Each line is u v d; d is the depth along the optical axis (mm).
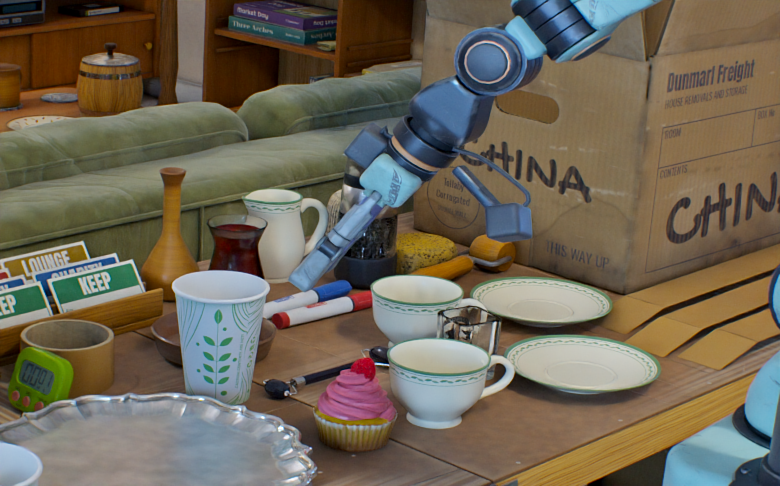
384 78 2300
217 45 5060
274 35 4894
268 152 2056
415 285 1627
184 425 1365
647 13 2160
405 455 1368
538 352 1574
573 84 1761
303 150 2078
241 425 1366
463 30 1850
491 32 1093
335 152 2093
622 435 1449
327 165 2064
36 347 1408
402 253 1795
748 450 1063
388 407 1379
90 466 1281
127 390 1468
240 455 1316
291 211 1740
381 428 1363
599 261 1788
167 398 1399
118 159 1961
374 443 1369
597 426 1444
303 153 2065
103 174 1927
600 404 1491
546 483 1386
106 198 1850
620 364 1562
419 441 1396
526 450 1389
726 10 1733
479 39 1094
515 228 1113
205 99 5091
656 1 1051
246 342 1426
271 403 1458
